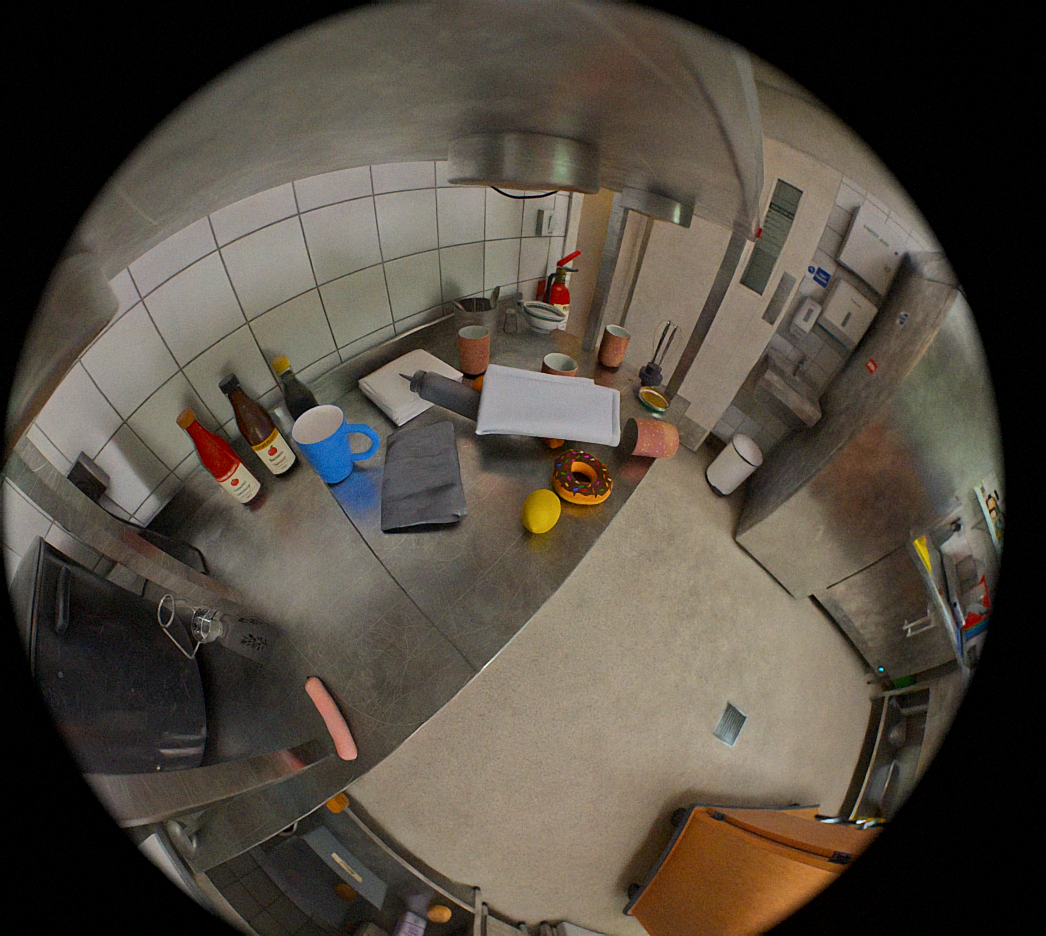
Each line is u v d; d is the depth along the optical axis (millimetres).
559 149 94
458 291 640
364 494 438
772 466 1344
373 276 455
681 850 413
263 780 117
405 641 324
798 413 967
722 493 1548
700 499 1567
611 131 62
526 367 645
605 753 856
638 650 1103
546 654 1100
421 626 337
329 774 213
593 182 121
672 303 1253
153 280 135
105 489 181
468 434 515
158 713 118
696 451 1795
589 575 1298
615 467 491
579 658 1091
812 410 889
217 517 391
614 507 445
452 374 556
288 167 73
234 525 387
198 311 234
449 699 290
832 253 468
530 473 474
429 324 626
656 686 1007
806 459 942
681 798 682
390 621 336
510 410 444
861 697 675
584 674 1052
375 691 285
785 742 714
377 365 593
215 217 155
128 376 174
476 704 976
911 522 399
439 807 711
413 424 526
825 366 870
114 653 94
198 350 272
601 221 1325
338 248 359
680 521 1475
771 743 737
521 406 445
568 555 399
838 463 687
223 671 254
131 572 268
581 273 1724
